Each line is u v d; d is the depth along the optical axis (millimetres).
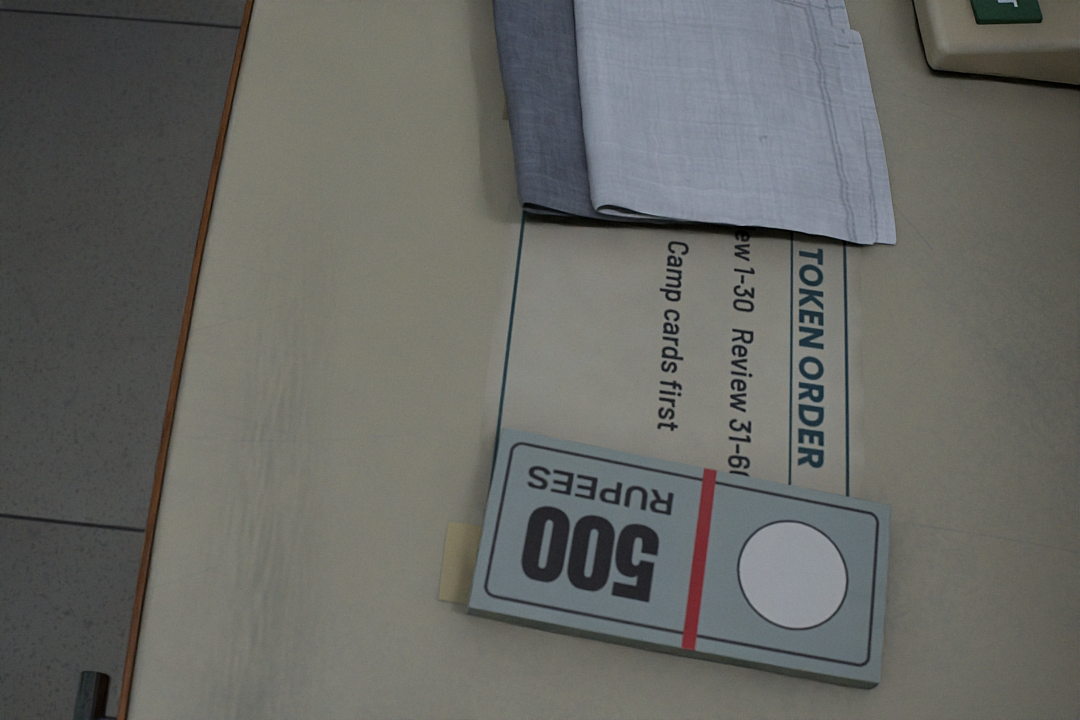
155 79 1460
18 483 1234
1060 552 489
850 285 530
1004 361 524
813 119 554
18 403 1270
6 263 1336
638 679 449
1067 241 555
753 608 455
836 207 536
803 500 476
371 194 522
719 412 498
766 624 453
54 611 1185
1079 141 582
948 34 572
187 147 1425
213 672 432
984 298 536
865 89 575
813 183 536
